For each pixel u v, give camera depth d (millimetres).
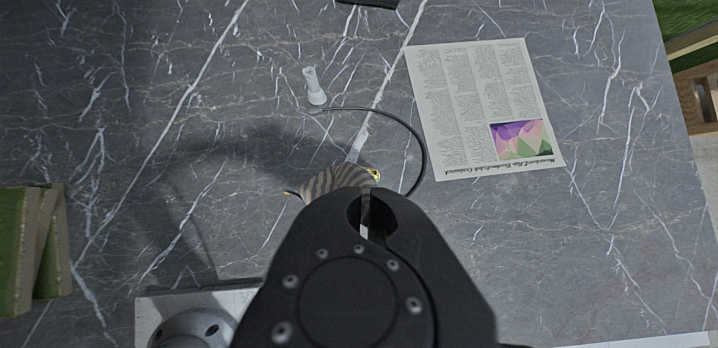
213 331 200
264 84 256
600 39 287
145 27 256
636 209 263
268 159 246
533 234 253
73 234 227
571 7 290
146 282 226
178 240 232
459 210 252
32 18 250
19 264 193
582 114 273
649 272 256
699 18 1374
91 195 232
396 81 265
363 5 274
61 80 244
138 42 253
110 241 228
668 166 272
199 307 212
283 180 245
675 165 273
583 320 245
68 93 243
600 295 250
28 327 216
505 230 252
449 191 253
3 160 231
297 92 257
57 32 249
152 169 238
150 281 226
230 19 262
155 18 257
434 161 256
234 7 264
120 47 251
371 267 52
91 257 226
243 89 254
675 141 276
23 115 237
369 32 270
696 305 254
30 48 246
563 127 270
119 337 219
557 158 263
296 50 262
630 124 275
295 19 267
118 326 220
